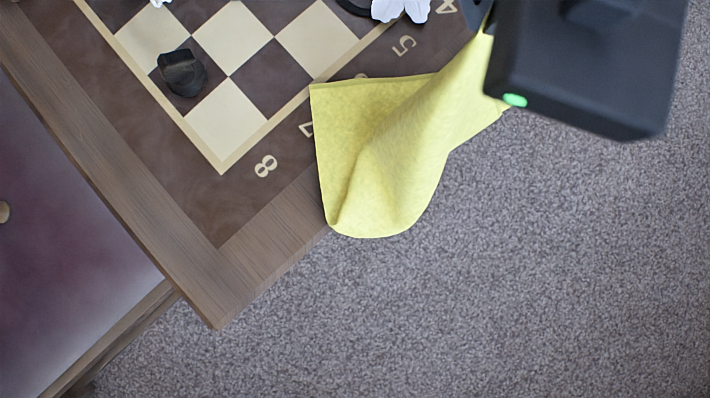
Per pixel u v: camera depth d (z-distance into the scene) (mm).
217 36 509
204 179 505
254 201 505
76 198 768
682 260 1216
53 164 768
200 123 507
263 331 1206
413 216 483
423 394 1204
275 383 1203
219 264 503
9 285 759
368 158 484
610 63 132
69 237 762
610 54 132
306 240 504
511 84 133
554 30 131
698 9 1236
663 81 133
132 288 771
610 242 1217
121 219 506
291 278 1210
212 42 509
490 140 1222
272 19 510
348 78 509
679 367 1208
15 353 759
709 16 1236
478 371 1206
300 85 508
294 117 507
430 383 1205
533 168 1221
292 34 510
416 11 500
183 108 507
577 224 1217
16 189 762
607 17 121
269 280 506
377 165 483
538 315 1211
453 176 1219
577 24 131
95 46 509
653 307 1213
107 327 777
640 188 1221
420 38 510
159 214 504
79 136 506
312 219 505
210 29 510
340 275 1211
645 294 1213
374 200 500
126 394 1200
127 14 510
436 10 511
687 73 1230
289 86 508
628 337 1210
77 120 507
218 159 506
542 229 1217
